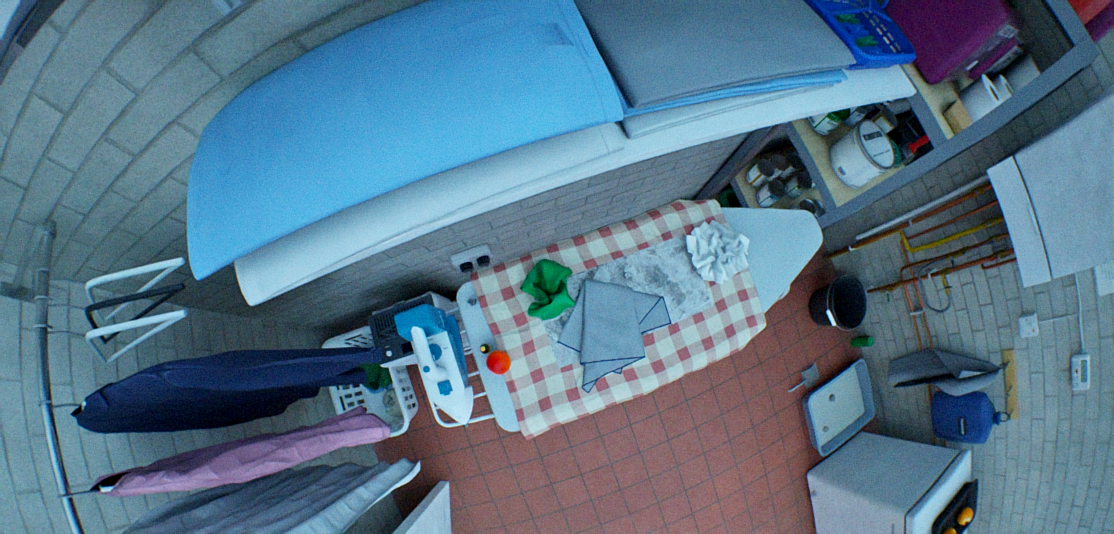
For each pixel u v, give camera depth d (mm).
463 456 1579
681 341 828
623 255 876
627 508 1504
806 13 351
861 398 1526
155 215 408
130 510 305
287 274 319
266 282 317
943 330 1003
